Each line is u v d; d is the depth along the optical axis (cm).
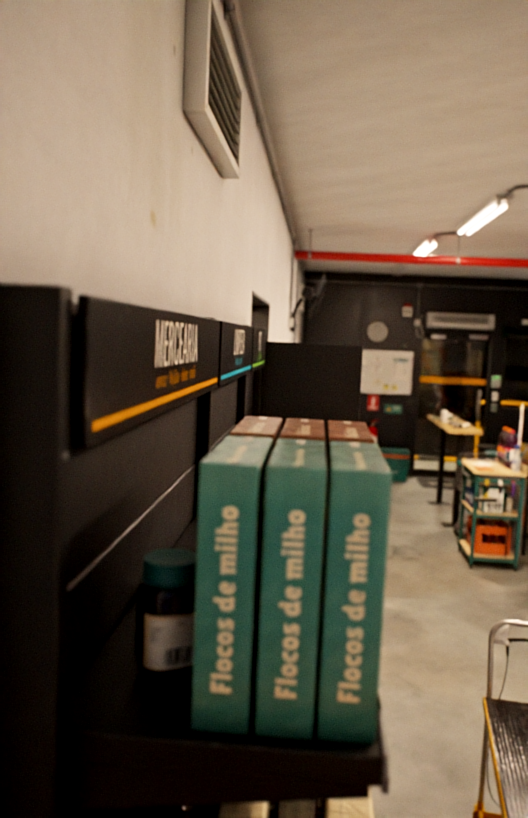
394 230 585.6
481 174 382.5
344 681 64.8
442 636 450.0
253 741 64.9
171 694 72.6
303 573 63.9
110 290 92.1
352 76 249.5
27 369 58.7
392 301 957.9
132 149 99.0
